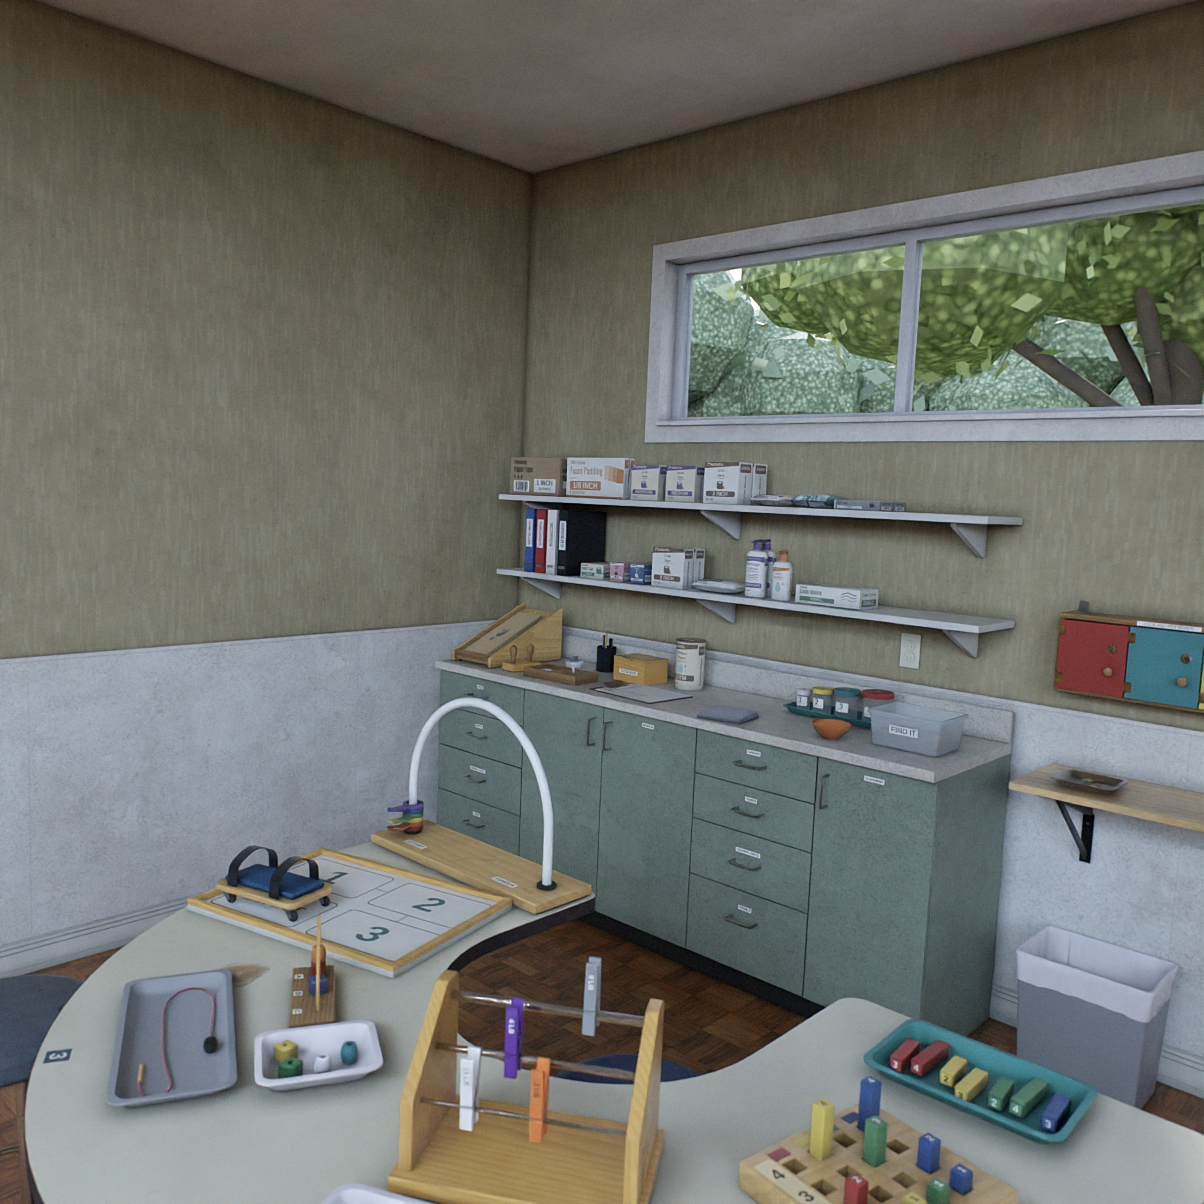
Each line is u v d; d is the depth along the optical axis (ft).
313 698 13.231
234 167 11.815
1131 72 9.610
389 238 13.411
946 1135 4.776
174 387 11.562
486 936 6.696
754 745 10.709
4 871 10.741
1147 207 9.834
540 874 7.589
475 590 15.063
